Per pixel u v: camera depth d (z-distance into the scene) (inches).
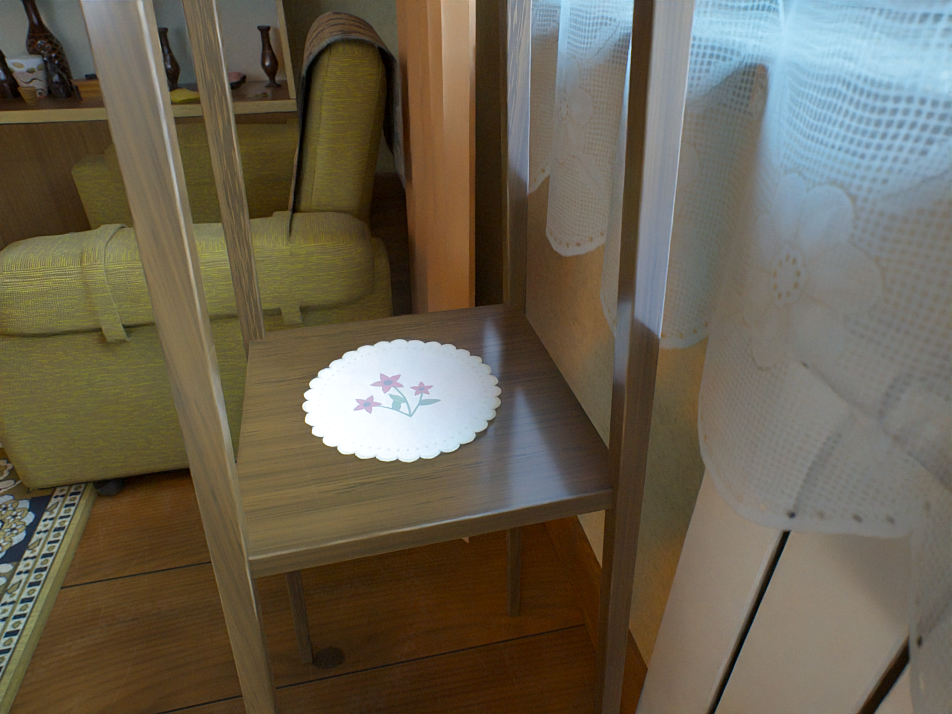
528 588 40.84
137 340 39.64
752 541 15.00
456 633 38.16
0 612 39.28
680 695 19.79
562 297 38.59
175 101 69.86
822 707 13.25
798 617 13.65
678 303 15.93
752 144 12.61
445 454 17.80
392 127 47.12
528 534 44.61
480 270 62.08
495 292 56.64
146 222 10.34
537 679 35.75
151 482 48.96
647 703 22.53
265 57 75.50
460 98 27.19
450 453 17.84
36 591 40.50
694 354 24.03
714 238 14.42
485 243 58.42
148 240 10.49
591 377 35.23
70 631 38.38
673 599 19.53
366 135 41.71
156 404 42.39
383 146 99.59
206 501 13.38
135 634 38.17
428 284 43.11
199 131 59.67
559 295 39.11
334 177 42.55
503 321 24.08
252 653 16.04
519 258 23.63
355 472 17.19
